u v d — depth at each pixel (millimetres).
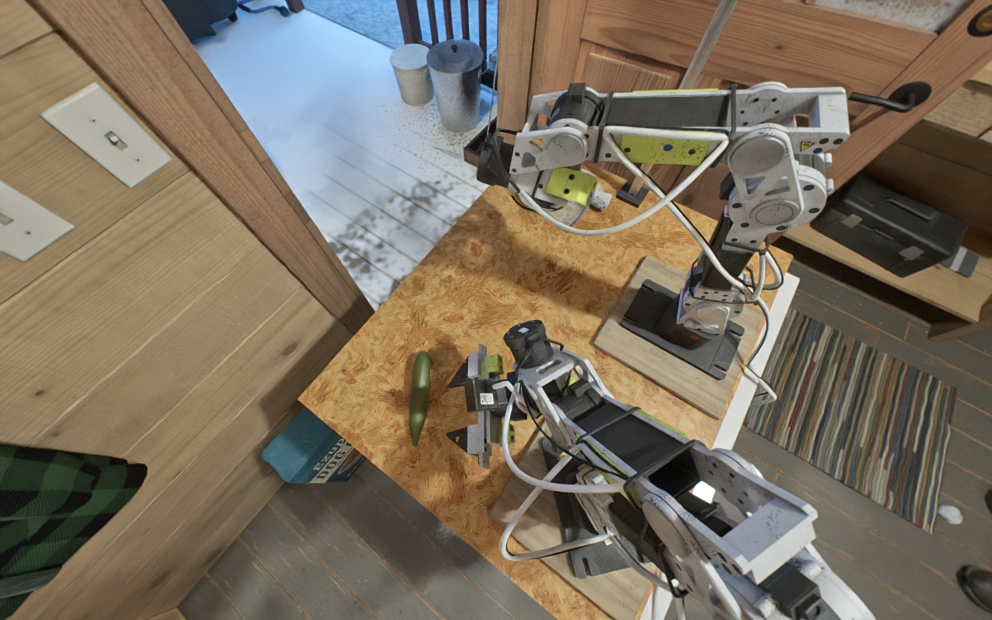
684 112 371
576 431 399
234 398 910
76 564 789
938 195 1535
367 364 734
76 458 548
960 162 1423
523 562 586
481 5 1892
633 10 943
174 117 489
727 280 513
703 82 994
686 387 681
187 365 744
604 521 456
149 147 496
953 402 1430
